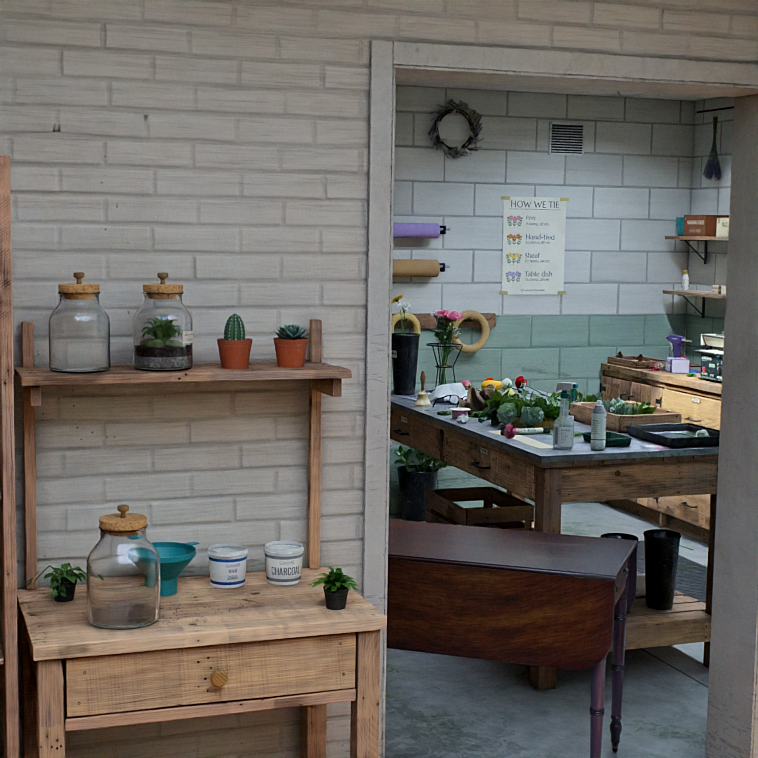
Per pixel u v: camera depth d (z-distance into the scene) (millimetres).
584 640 3917
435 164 7915
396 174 7840
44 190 2935
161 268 3040
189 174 3038
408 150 7849
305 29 3092
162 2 2974
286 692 2783
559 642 3941
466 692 4984
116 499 3064
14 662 2617
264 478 3175
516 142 8071
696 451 5088
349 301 3196
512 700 4906
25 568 2988
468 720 4699
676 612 5312
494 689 5021
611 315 8418
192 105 3024
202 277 3071
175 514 3113
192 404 3097
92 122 2954
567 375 8358
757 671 3696
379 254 3197
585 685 5080
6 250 2526
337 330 3196
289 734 3269
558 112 8142
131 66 2967
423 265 7822
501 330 8175
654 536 5286
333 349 3197
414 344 6571
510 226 8112
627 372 8098
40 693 2610
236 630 2715
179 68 3004
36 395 2781
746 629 3723
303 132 3113
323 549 3245
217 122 3046
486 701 4892
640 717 4753
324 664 2805
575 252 8283
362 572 3285
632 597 4370
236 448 3145
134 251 3018
